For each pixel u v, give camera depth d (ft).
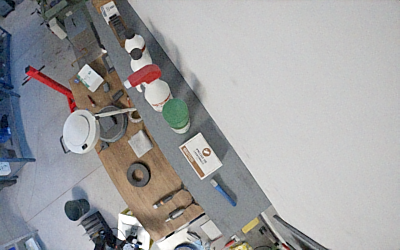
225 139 1.916
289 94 0.578
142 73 1.136
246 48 0.639
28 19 6.828
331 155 0.526
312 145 0.609
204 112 1.955
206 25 0.785
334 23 0.274
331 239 0.827
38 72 3.395
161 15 1.278
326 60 0.356
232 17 0.579
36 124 5.717
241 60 0.728
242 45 0.648
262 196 1.821
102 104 3.533
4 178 4.225
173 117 1.247
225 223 1.723
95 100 3.533
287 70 0.515
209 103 1.681
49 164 5.472
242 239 3.224
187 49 1.268
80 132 1.790
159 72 1.225
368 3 0.182
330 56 0.338
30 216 4.774
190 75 1.675
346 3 0.220
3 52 5.790
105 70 3.703
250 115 1.001
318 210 0.827
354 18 0.226
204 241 3.152
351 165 0.446
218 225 1.712
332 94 0.398
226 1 0.539
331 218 0.721
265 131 0.942
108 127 3.206
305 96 0.507
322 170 0.622
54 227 4.899
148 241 4.075
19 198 4.847
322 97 0.440
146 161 3.394
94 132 1.838
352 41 0.261
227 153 1.887
